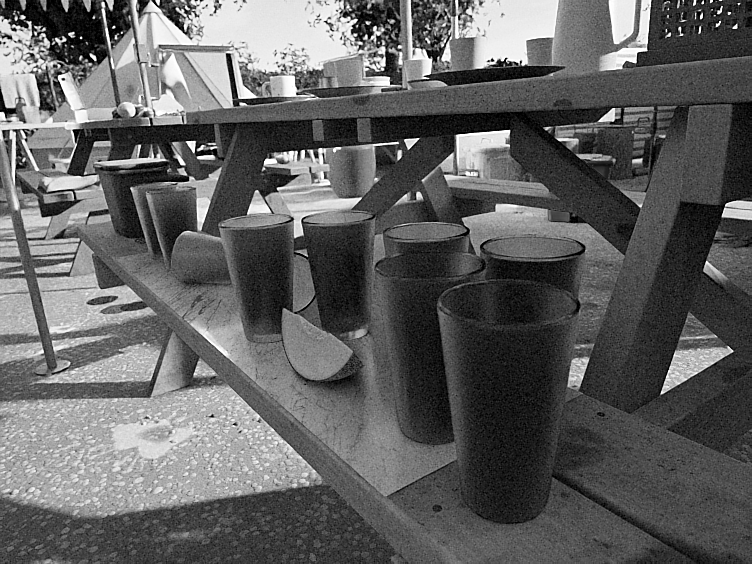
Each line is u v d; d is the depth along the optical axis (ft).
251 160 4.992
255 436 4.223
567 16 3.058
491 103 2.291
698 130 1.662
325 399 1.784
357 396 1.793
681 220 1.798
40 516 3.468
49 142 24.850
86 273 9.160
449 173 20.848
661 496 1.279
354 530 3.220
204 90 32.953
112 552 3.146
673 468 1.374
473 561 1.123
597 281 7.459
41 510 3.522
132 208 4.406
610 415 1.619
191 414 4.588
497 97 2.259
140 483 3.739
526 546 1.154
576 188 3.337
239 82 25.295
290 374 1.970
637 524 1.228
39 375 5.460
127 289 8.174
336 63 4.482
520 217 11.983
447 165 21.324
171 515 3.419
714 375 2.077
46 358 5.532
